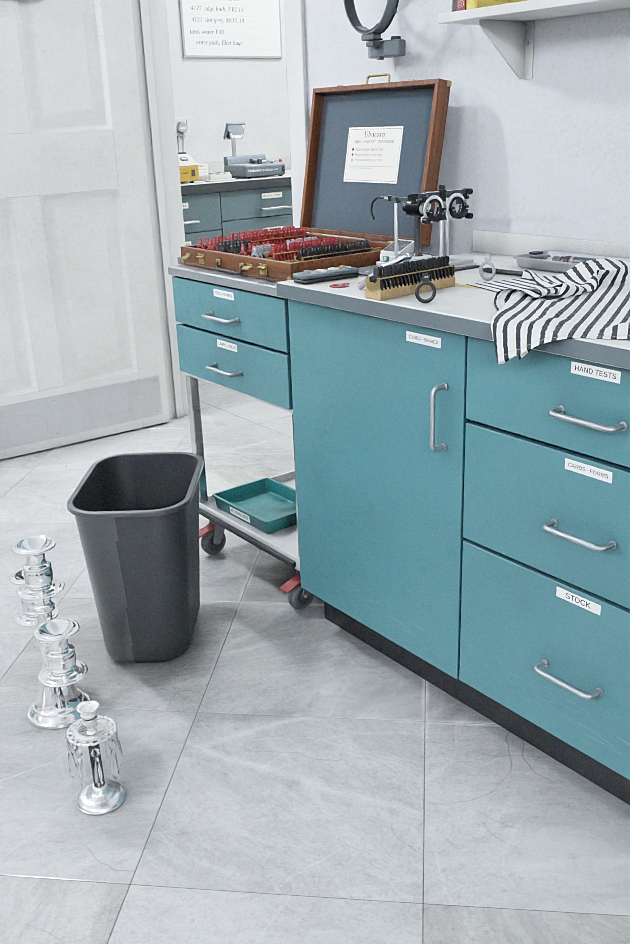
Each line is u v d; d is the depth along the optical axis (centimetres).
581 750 154.3
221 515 242.2
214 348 221.7
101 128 321.3
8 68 298.5
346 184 236.0
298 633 214.4
